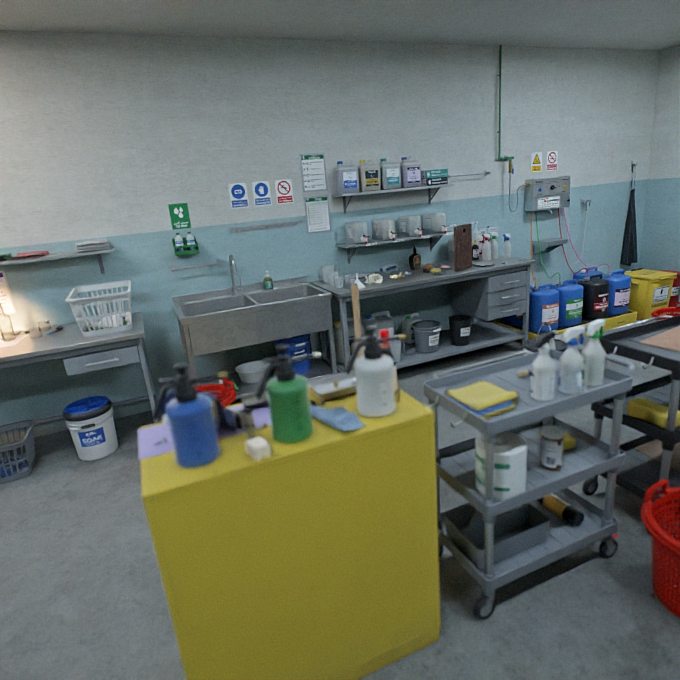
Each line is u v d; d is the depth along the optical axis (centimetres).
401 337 157.1
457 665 175.3
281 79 393.9
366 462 150.7
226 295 416.8
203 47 366.4
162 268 392.9
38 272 359.5
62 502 295.3
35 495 305.3
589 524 214.9
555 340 383.6
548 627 186.8
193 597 138.0
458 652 180.1
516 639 183.2
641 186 584.6
